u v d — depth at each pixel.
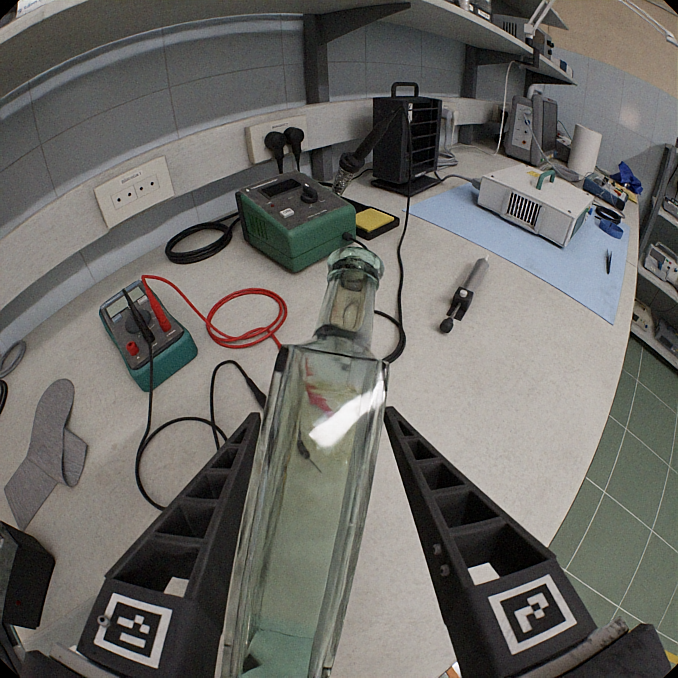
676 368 1.324
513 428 0.290
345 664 0.154
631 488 0.926
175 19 0.254
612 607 0.584
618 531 0.813
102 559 0.196
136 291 0.396
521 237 0.539
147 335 0.288
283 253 0.446
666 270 1.167
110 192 0.366
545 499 0.235
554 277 0.455
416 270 0.466
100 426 0.298
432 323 0.392
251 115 0.541
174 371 0.346
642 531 0.768
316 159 0.692
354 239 0.469
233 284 0.459
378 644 0.166
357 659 0.157
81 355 0.373
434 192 0.675
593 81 1.051
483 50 0.733
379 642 0.167
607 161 1.336
